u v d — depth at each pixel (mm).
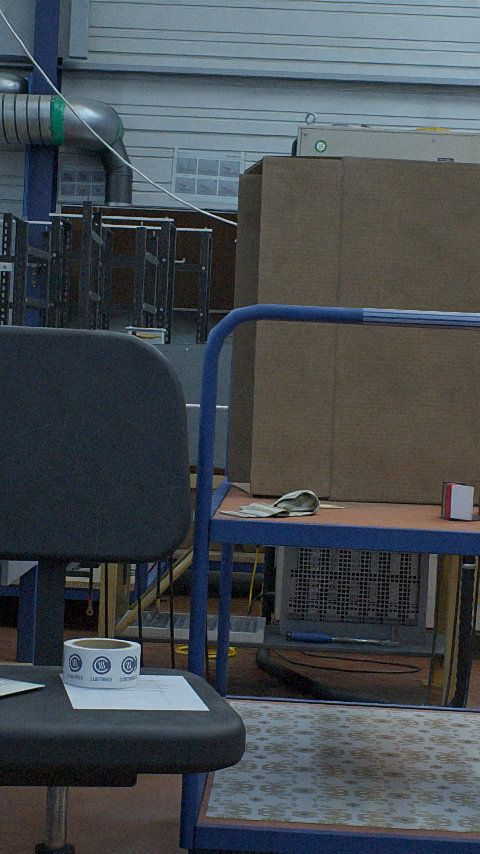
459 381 3120
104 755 2078
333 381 3089
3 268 6304
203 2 10505
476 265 3117
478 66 10459
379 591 4887
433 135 5536
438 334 3111
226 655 3620
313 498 2815
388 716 3502
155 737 2090
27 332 2498
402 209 3093
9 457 2481
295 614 5047
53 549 2483
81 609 6306
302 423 3082
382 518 2787
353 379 3093
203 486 2579
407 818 2705
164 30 10526
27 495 2482
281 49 10497
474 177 3109
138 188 10554
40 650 2534
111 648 2393
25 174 10286
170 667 5193
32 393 2492
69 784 2185
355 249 3085
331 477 3095
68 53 10380
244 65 10508
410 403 3109
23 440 2486
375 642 4803
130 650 2324
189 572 7584
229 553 3611
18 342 2493
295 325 3073
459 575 4546
